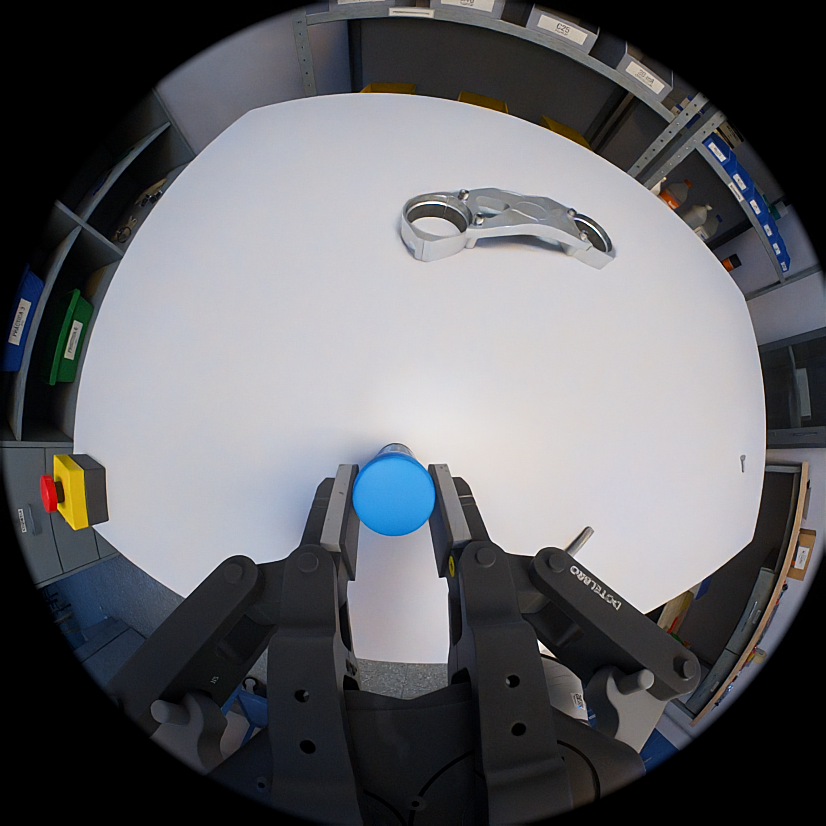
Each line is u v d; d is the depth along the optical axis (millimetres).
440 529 68
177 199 155
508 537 166
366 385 165
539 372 179
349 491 73
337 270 169
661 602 181
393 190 182
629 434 186
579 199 212
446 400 169
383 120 196
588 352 187
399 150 190
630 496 182
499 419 172
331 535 57
